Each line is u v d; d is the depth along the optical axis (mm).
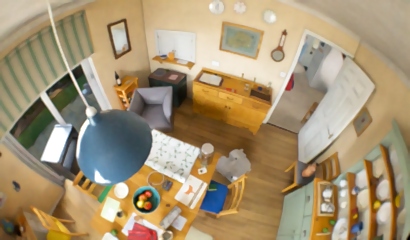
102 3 1434
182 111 3087
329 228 775
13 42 507
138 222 1046
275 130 2801
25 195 849
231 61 2350
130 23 2139
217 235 1531
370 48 763
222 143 2574
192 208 1190
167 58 2775
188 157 1554
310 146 2012
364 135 889
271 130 2800
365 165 653
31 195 962
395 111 407
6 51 455
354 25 556
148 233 980
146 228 1022
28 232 513
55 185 1462
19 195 737
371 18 179
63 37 1132
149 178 1374
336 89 1564
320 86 3958
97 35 1646
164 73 2853
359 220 482
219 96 2400
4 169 566
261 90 2327
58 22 946
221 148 2503
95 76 1999
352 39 1048
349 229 486
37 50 858
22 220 564
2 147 576
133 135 505
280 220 1524
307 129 2327
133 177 1364
